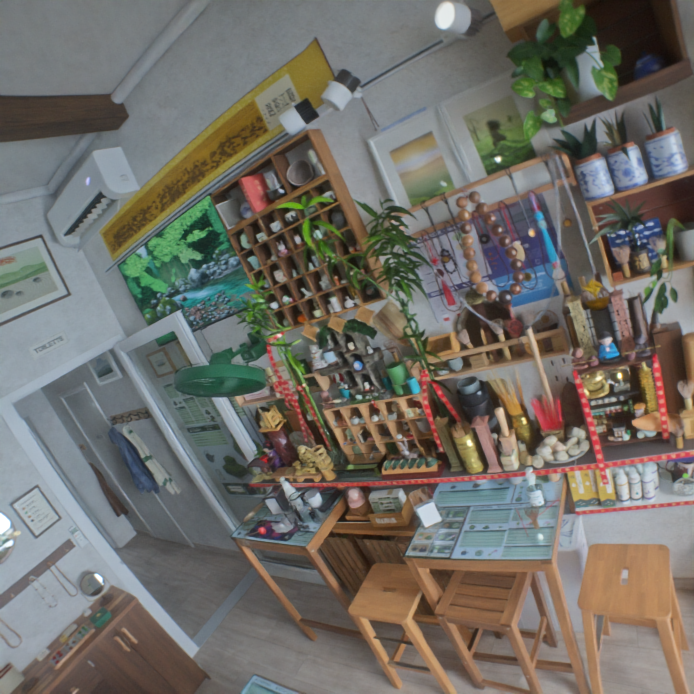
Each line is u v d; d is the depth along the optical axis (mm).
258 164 1812
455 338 1794
